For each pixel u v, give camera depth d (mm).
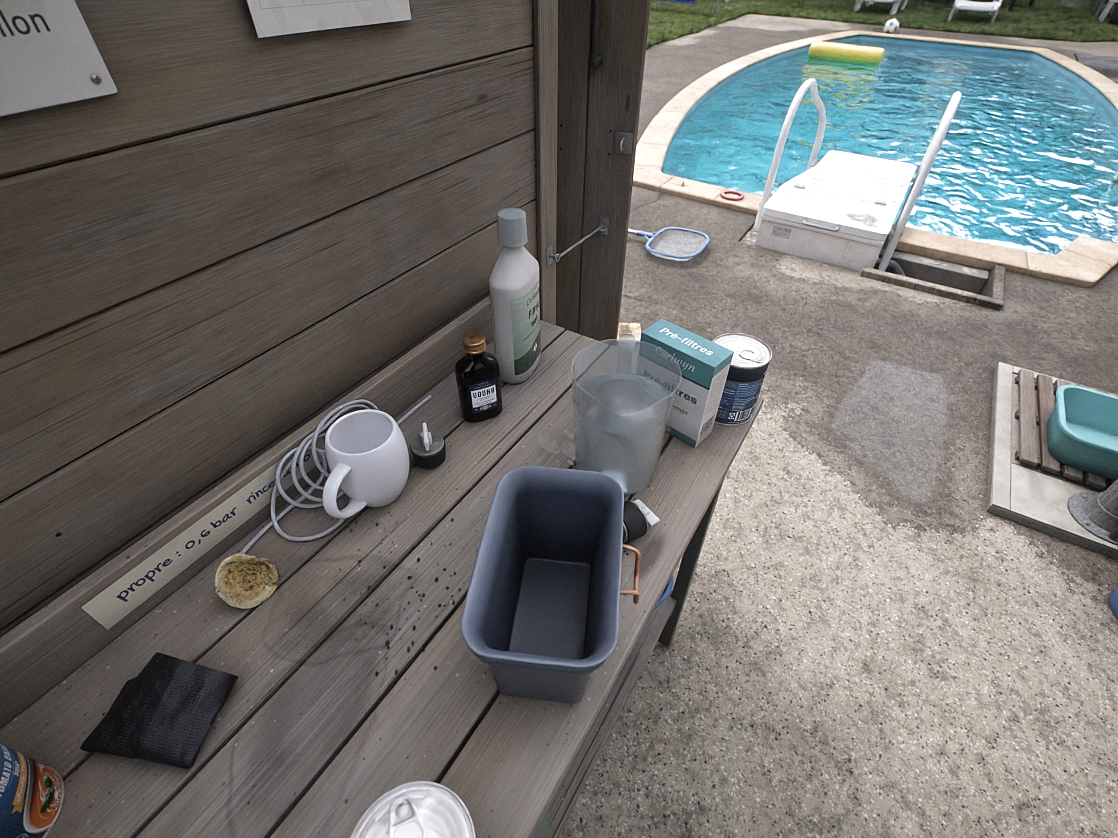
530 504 616
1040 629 1487
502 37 816
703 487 765
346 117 646
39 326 473
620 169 1181
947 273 3079
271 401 703
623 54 1043
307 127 610
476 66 791
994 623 1497
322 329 730
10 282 446
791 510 1769
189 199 536
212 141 534
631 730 1284
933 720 1313
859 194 3180
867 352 2421
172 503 638
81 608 553
